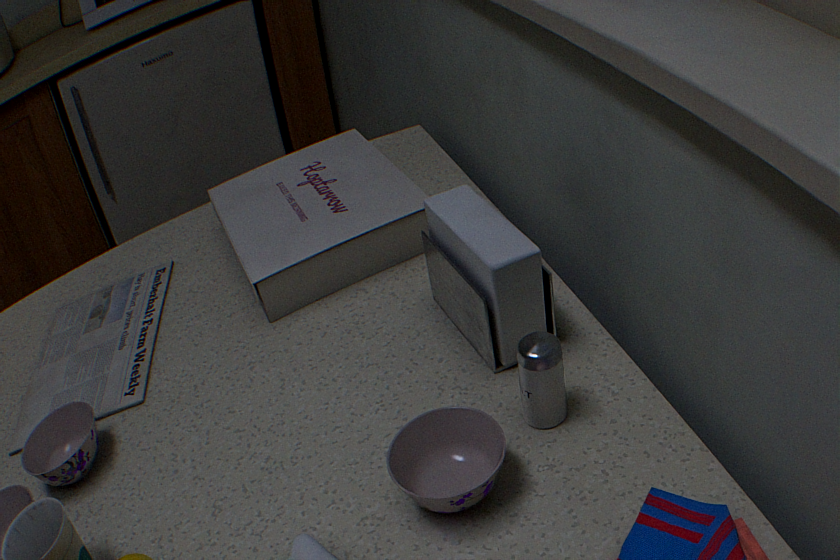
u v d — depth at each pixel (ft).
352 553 2.003
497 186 3.099
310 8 4.936
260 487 2.115
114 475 2.126
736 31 1.746
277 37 4.976
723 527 2.024
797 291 1.691
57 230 4.926
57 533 1.792
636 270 2.337
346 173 2.790
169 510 2.056
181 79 4.696
